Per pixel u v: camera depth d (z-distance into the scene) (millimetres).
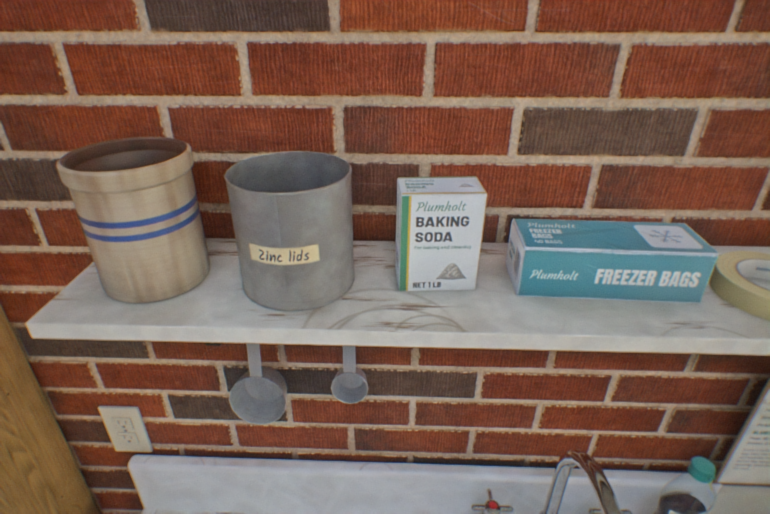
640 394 776
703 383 759
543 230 533
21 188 636
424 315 499
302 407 820
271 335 484
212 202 635
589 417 805
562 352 738
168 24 529
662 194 605
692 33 517
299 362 769
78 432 875
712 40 519
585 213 626
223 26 528
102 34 540
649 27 513
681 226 541
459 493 863
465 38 528
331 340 484
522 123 569
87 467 930
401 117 570
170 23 529
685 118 558
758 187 595
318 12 518
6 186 635
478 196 483
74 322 490
